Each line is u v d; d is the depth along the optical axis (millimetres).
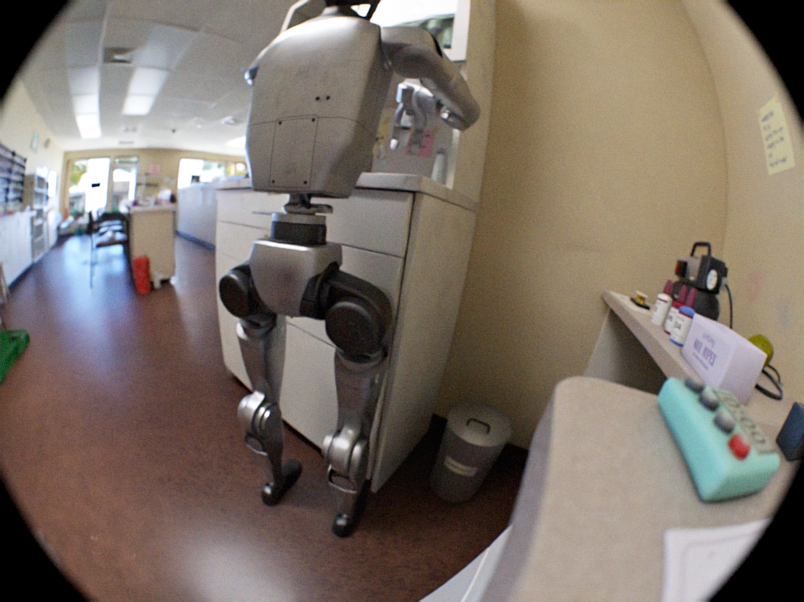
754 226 217
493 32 595
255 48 1967
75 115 1533
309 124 295
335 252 405
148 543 263
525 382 806
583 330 687
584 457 65
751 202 217
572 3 419
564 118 598
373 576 425
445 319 786
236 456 717
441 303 715
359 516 614
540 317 754
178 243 4100
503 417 703
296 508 597
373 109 331
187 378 1012
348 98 281
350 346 394
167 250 2037
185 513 430
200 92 2842
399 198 483
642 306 441
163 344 1194
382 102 352
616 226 589
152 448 583
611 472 56
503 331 823
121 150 4670
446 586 163
